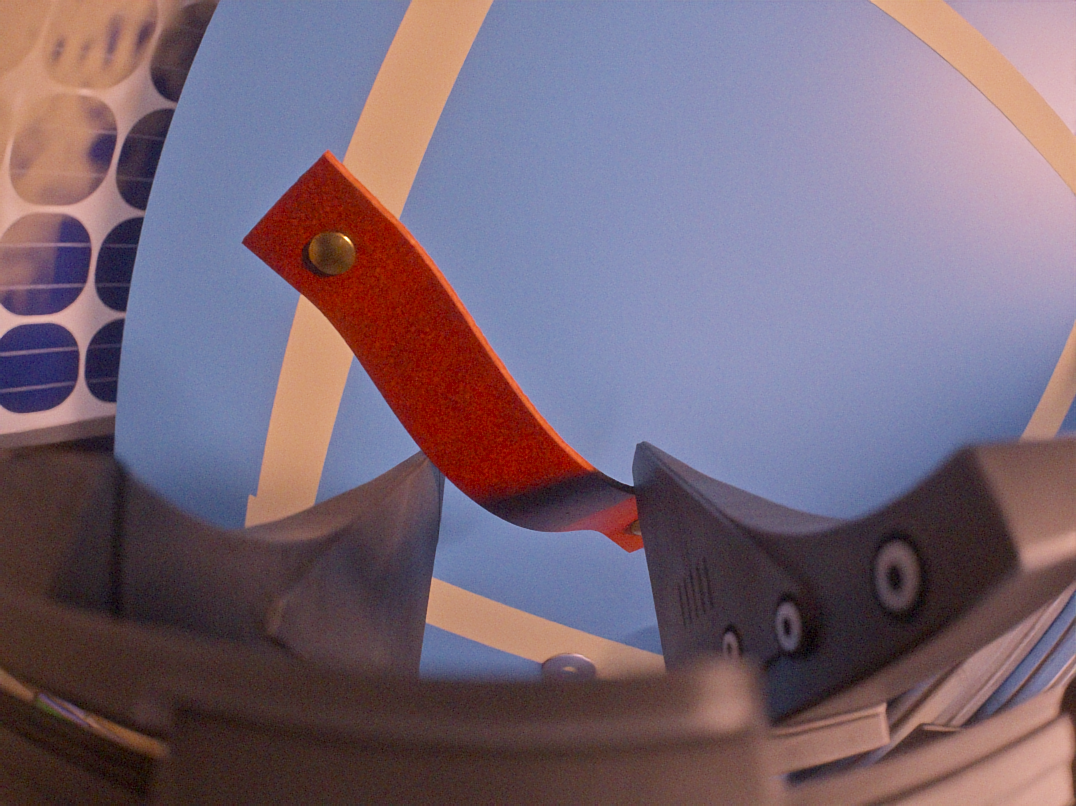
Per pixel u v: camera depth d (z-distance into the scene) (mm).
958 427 226
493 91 190
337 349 229
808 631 52
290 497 257
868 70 174
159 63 298
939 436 228
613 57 183
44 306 320
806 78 179
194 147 199
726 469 239
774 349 219
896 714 285
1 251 263
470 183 204
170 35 290
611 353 224
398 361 119
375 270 111
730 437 234
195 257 217
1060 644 260
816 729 62
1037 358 210
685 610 99
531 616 272
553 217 207
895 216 195
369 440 243
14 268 280
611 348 223
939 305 207
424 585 122
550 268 214
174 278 221
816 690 50
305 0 176
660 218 204
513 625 275
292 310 224
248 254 216
